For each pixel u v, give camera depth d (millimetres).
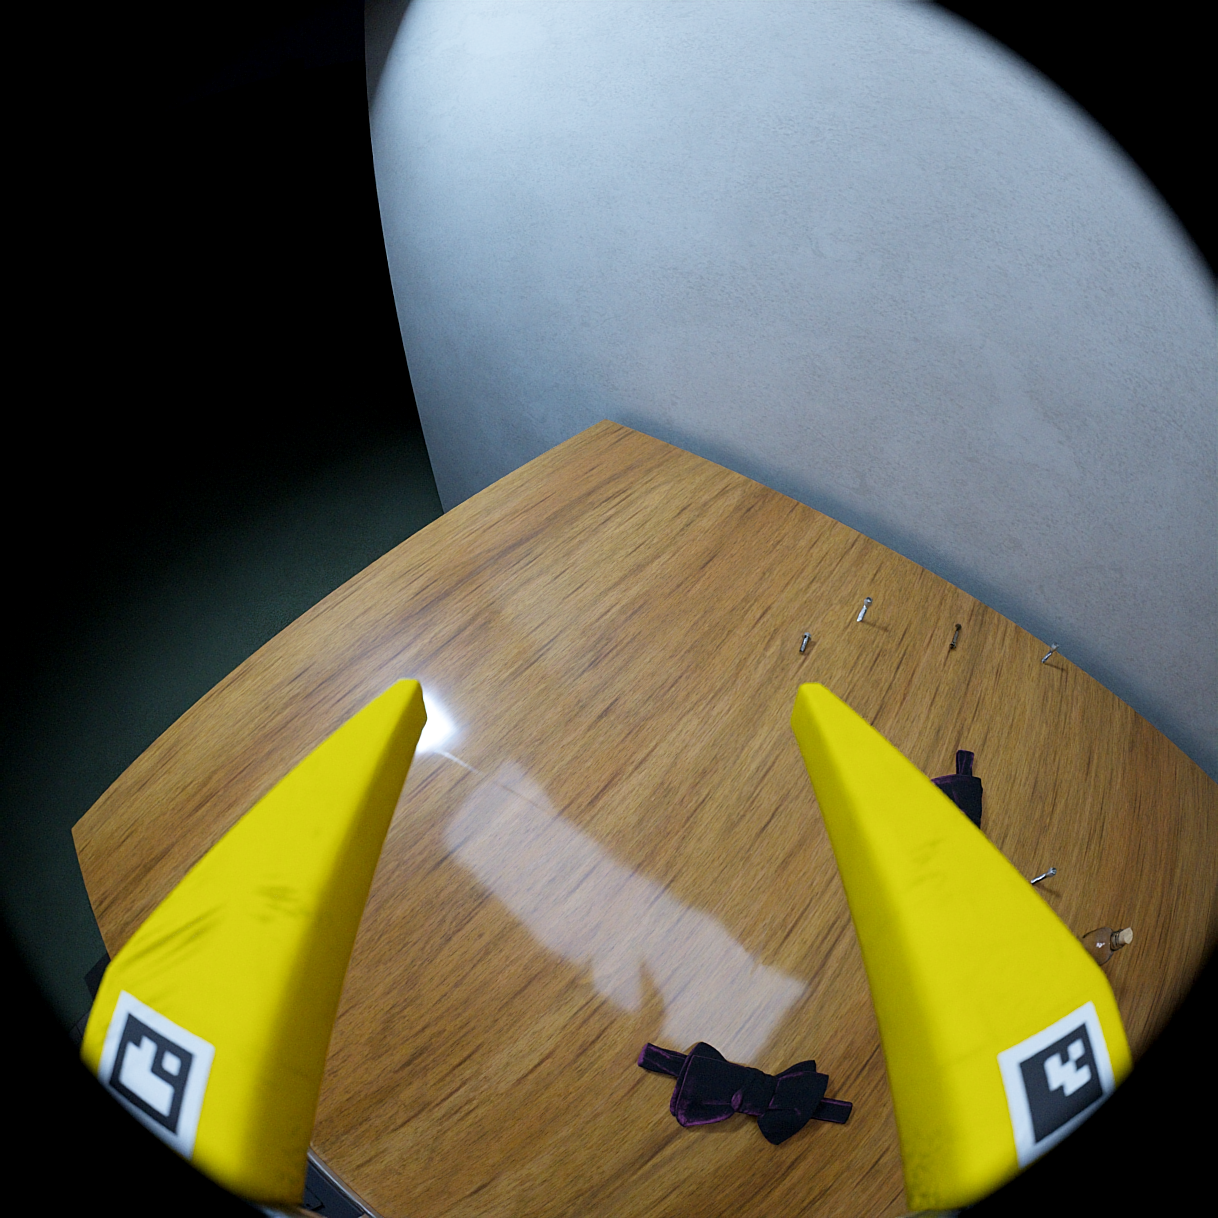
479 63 494
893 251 426
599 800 438
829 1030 291
